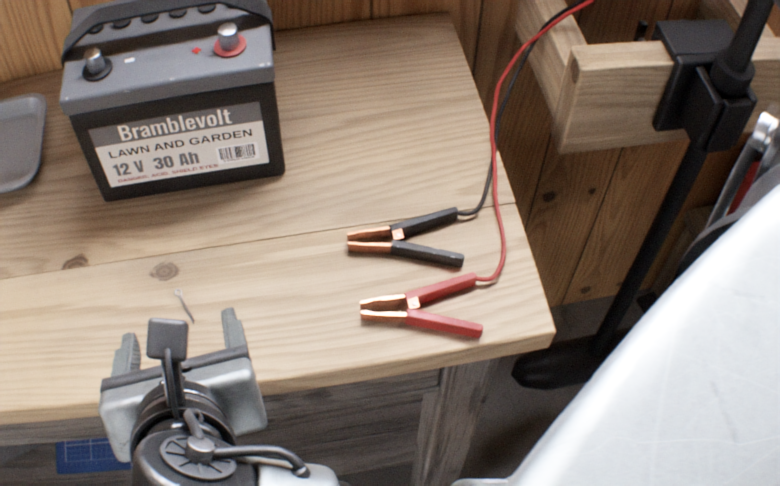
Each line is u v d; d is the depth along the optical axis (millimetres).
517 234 766
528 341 713
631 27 1024
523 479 117
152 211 775
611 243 1516
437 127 840
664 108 837
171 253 749
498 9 961
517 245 759
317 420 1298
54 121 843
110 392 504
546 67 894
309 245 755
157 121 695
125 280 730
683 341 128
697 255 243
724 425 119
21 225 762
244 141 743
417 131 837
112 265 738
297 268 741
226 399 506
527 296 728
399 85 874
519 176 1271
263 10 692
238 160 764
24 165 803
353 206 781
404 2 925
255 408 513
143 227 764
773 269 136
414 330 707
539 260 1515
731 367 125
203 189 791
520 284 735
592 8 983
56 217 769
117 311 711
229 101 695
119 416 490
